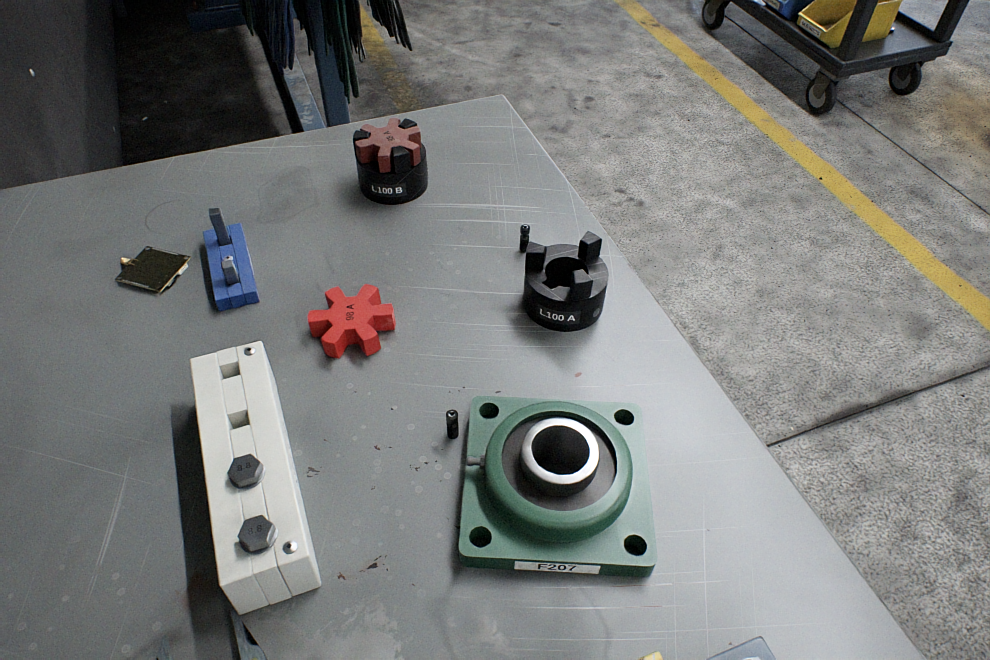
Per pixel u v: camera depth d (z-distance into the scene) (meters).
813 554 0.439
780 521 0.453
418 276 0.600
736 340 1.757
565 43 2.784
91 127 1.906
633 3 3.033
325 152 0.719
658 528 0.449
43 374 0.525
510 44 2.773
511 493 0.428
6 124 1.233
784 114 2.457
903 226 2.060
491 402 0.495
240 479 0.410
